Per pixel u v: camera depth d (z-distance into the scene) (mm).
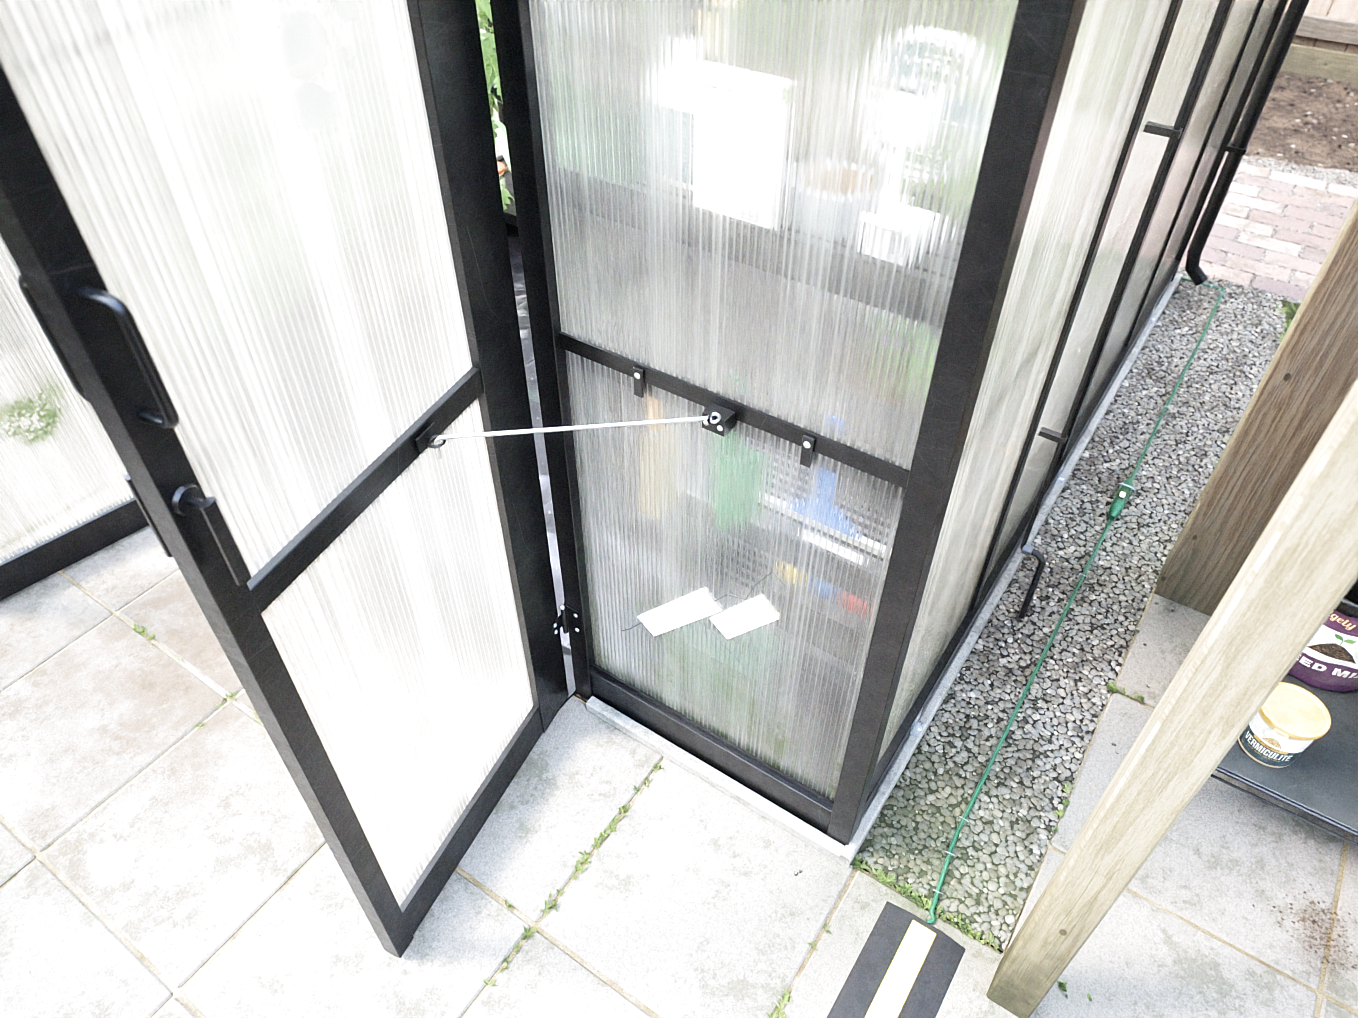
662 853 1746
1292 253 3393
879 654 1353
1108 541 2336
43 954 1614
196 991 1571
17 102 646
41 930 1644
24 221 673
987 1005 1553
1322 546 788
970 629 2092
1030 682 2015
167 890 1696
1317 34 4599
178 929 1645
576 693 2008
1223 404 2743
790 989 1577
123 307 721
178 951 1618
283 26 848
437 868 1638
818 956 1611
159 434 833
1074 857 1217
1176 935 1636
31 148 663
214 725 1949
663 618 1666
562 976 1587
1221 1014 1543
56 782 1854
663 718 1858
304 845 1757
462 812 1695
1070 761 1886
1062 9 753
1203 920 1655
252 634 1021
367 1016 1542
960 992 1568
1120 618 2156
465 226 1167
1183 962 1603
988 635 2120
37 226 682
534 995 1565
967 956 1610
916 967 1588
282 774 1865
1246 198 3715
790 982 1583
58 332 745
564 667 1919
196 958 1609
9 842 1762
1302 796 1653
